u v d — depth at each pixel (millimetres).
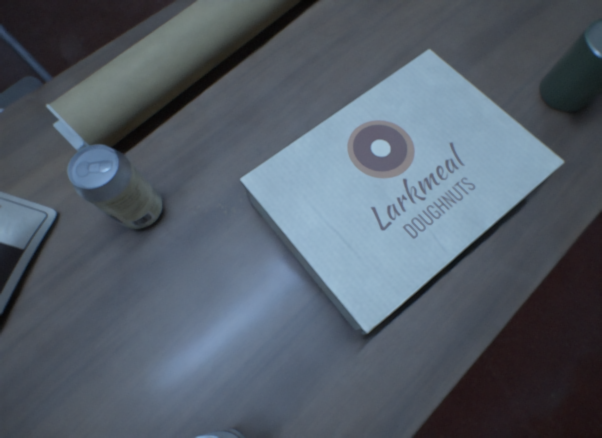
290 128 516
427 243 383
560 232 458
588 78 460
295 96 535
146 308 431
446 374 403
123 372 407
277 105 530
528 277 439
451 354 410
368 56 559
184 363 409
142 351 414
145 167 496
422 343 414
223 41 502
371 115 440
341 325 422
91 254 455
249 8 505
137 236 462
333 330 420
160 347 415
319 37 574
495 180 408
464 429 1036
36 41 1557
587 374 1082
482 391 1069
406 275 372
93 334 421
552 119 516
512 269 442
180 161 499
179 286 439
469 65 551
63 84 547
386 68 551
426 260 377
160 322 425
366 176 411
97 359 412
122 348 416
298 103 530
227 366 408
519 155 419
